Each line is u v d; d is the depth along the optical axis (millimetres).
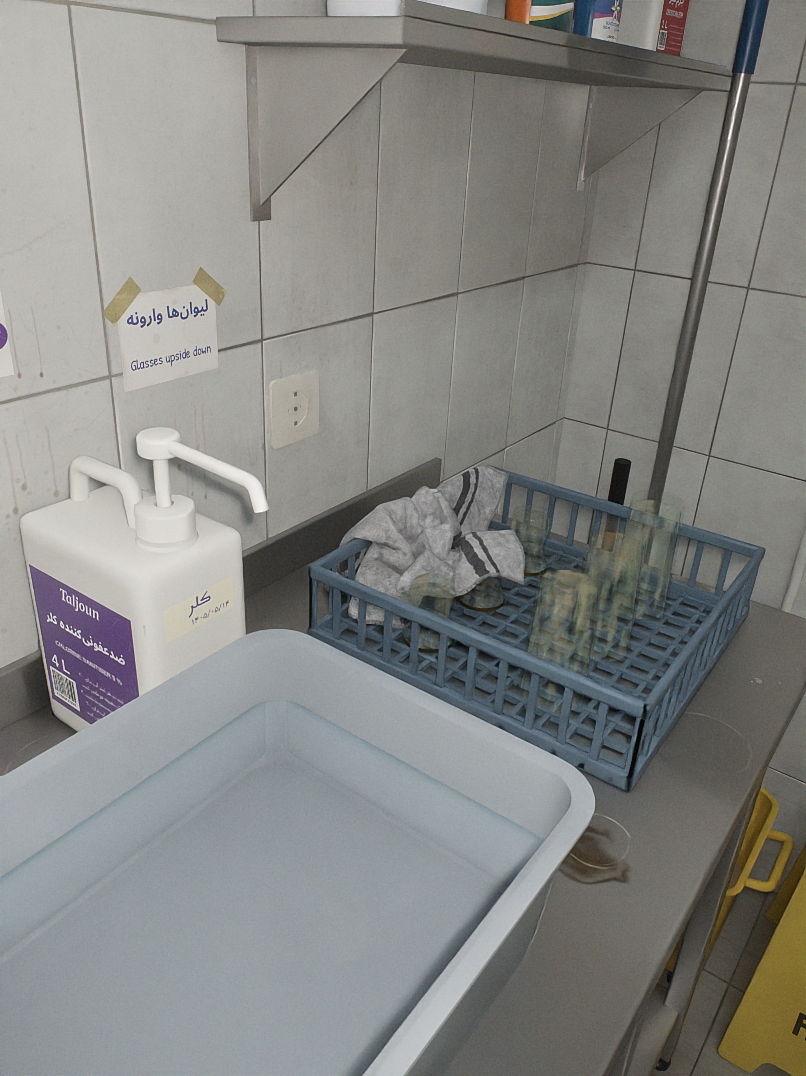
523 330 1453
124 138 740
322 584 1083
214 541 711
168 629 691
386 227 1068
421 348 1216
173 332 846
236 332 917
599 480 1713
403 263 1120
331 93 787
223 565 722
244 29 762
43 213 702
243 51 812
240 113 832
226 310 896
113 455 836
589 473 1721
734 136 1141
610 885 691
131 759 626
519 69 983
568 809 559
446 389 1307
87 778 597
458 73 1090
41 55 661
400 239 1099
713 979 1618
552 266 1466
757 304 1422
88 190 730
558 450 1740
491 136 1193
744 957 1664
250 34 760
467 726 628
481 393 1401
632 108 1359
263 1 812
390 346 1154
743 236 1398
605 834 739
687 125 1390
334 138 946
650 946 642
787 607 1521
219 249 863
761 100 1316
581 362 1646
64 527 714
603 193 1509
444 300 1226
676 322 1512
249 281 910
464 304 1273
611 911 668
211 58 786
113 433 827
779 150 1326
